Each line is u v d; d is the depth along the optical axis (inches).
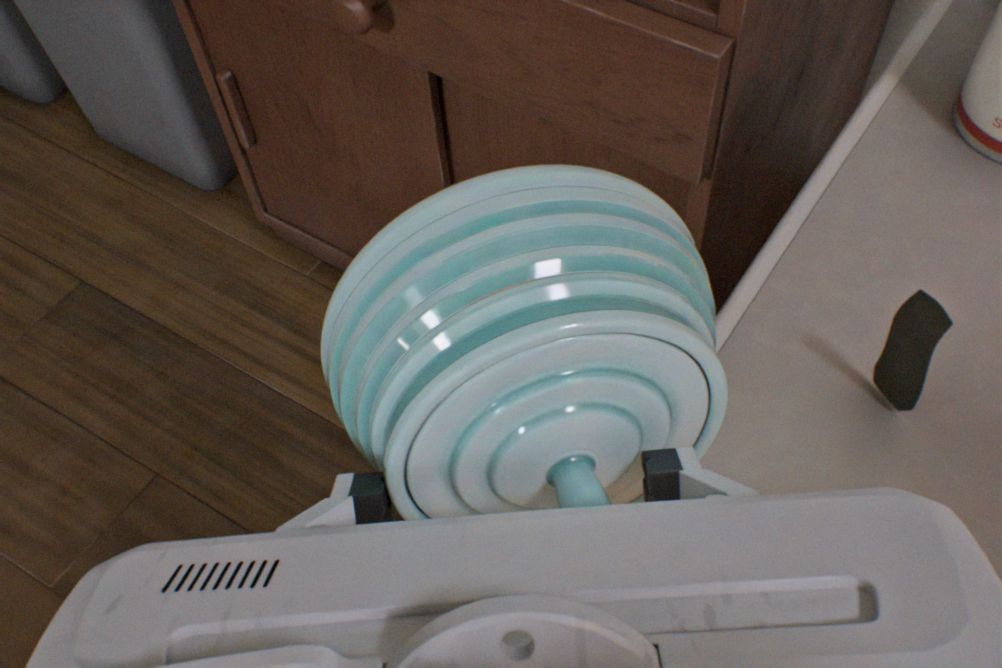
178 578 9.39
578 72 29.74
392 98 37.85
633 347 10.79
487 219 10.87
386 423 11.27
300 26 37.89
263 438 47.02
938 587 8.35
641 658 7.61
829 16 34.41
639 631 8.25
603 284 10.71
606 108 30.16
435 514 12.03
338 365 11.78
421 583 8.95
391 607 8.68
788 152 38.87
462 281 10.68
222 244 53.56
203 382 48.88
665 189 34.14
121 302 51.83
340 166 43.61
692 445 12.46
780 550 8.99
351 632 8.56
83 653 8.13
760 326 19.67
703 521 9.51
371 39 34.16
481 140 37.91
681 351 11.11
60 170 56.92
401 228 11.22
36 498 45.99
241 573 9.36
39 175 56.77
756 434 18.39
